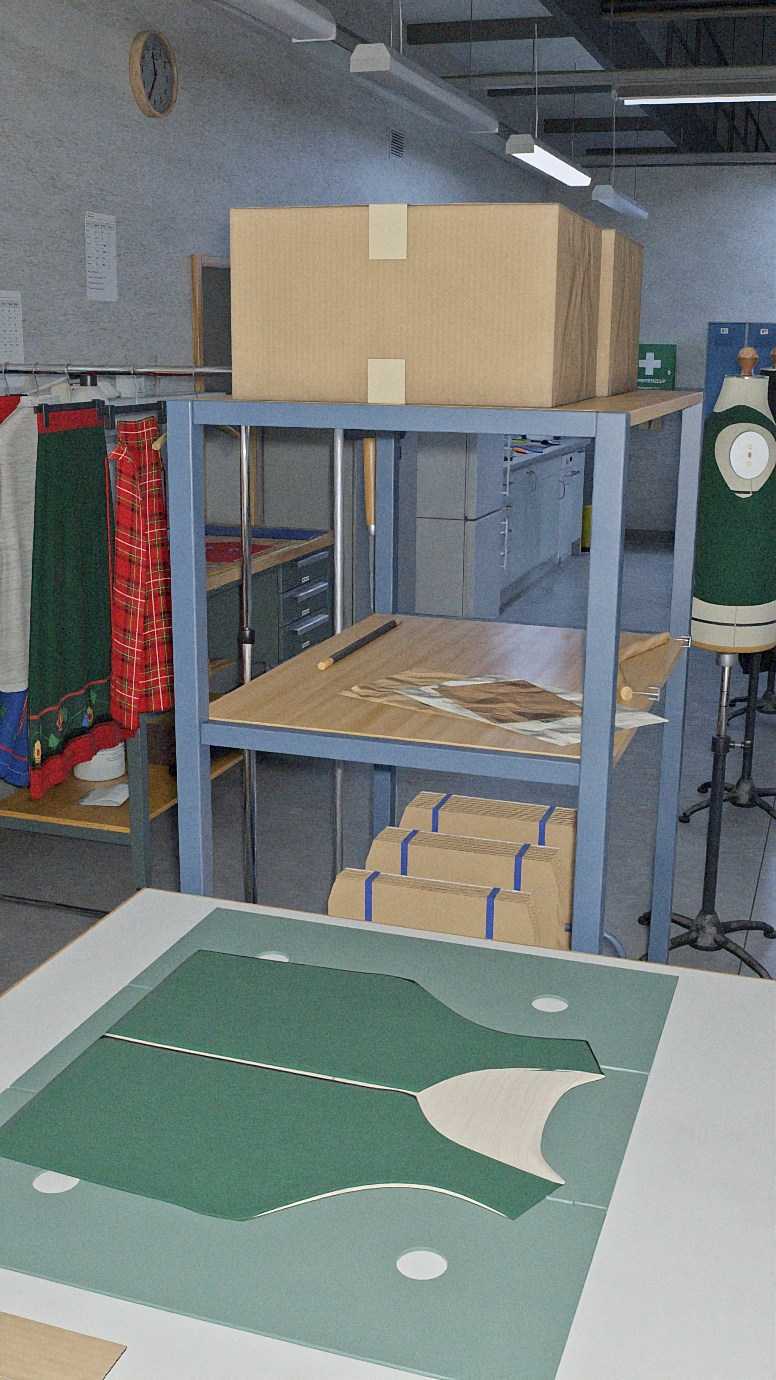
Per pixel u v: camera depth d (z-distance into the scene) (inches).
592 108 401.90
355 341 67.33
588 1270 43.09
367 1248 44.01
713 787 142.71
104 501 139.32
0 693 142.18
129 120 191.35
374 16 277.70
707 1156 49.72
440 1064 55.09
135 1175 47.51
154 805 169.40
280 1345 39.98
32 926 152.93
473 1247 44.13
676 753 98.42
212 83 213.83
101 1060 54.93
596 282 75.39
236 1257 43.47
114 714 135.91
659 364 433.53
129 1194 46.62
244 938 66.89
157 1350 39.67
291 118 243.64
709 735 230.91
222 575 171.52
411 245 65.44
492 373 65.82
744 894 164.42
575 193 434.59
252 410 68.19
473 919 84.23
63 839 179.55
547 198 437.25
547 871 89.72
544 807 99.94
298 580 199.62
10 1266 42.79
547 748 69.60
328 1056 55.59
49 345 178.05
